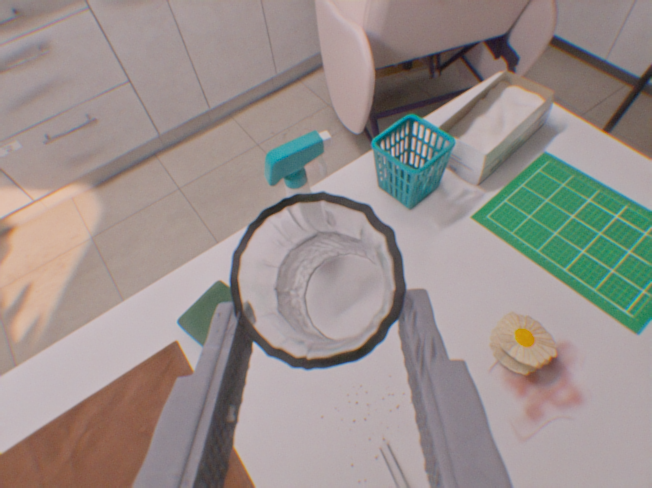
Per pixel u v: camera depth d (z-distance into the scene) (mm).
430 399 126
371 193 818
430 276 713
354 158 1876
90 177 1896
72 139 1673
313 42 2042
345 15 1382
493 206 773
